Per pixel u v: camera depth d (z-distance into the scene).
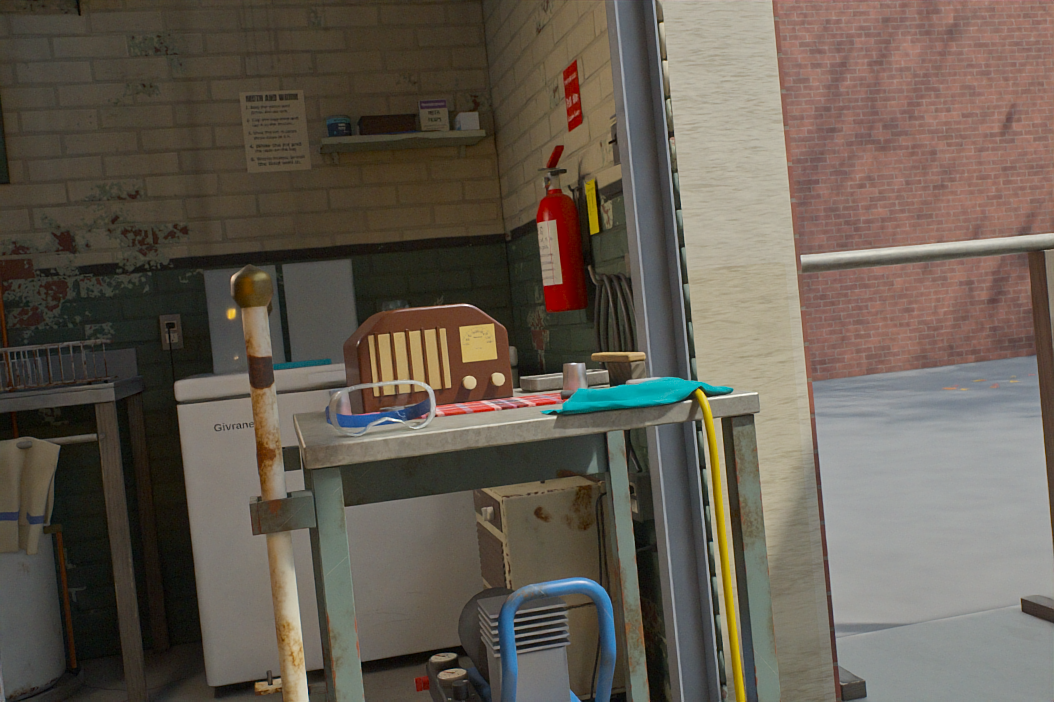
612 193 2.427
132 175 3.250
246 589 2.740
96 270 3.225
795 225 2.128
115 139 3.237
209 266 3.305
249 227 3.330
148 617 3.265
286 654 1.286
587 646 2.375
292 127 3.355
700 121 2.079
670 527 2.120
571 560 2.365
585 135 2.575
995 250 2.585
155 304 3.266
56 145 3.198
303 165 3.364
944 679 2.401
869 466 5.352
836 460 5.639
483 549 2.566
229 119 3.316
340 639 1.313
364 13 3.413
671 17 2.064
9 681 2.774
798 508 2.133
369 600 2.814
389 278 3.437
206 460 2.715
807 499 2.137
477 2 3.502
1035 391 7.946
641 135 2.102
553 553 2.355
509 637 1.387
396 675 2.799
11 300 3.170
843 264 2.488
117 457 2.645
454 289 3.486
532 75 2.988
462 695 1.588
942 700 2.283
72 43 3.206
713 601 2.094
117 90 3.237
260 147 3.332
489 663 1.636
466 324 1.744
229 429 2.727
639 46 2.100
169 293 3.278
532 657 1.580
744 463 1.440
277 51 3.351
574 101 2.624
